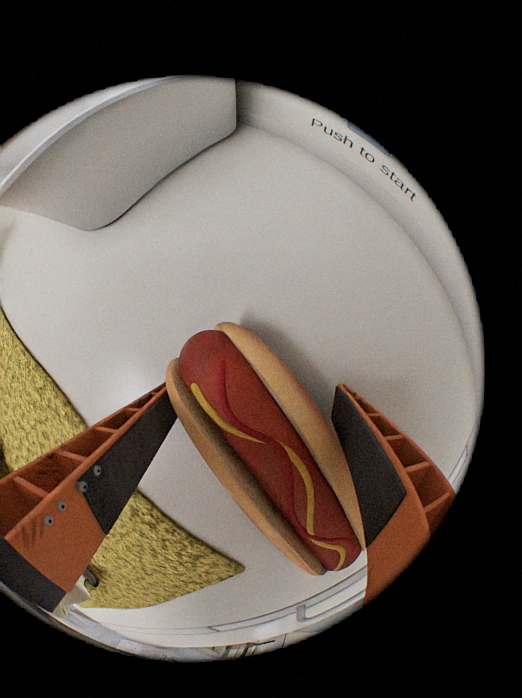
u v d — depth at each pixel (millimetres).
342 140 55
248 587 110
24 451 151
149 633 140
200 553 114
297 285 103
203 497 116
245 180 106
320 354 101
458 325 68
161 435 93
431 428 80
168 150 92
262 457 79
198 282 115
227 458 86
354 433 66
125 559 130
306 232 100
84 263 133
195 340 87
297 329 104
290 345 105
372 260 90
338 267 96
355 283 94
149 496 124
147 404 85
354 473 59
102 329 129
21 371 145
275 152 99
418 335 84
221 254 111
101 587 142
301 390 81
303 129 70
